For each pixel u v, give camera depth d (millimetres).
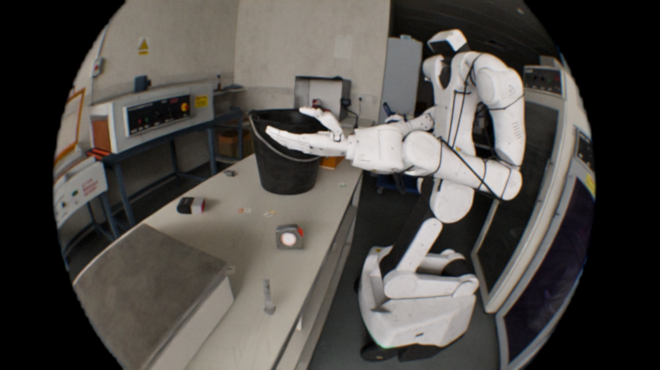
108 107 994
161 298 276
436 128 767
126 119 1093
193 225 625
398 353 955
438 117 741
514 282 1013
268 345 344
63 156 881
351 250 1802
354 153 494
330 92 2781
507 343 801
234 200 776
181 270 337
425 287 928
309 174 832
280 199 810
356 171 1098
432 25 3561
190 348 275
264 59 2922
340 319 1230
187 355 265
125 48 1323
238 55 2986
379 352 914
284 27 2672
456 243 1925
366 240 1927
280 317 402
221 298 363
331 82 2728
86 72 924
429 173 523
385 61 2626
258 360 313
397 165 485
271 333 367
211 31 2382
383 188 2643
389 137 494
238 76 3118
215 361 293
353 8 2363
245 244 583
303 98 2739
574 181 611
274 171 789
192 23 2032
